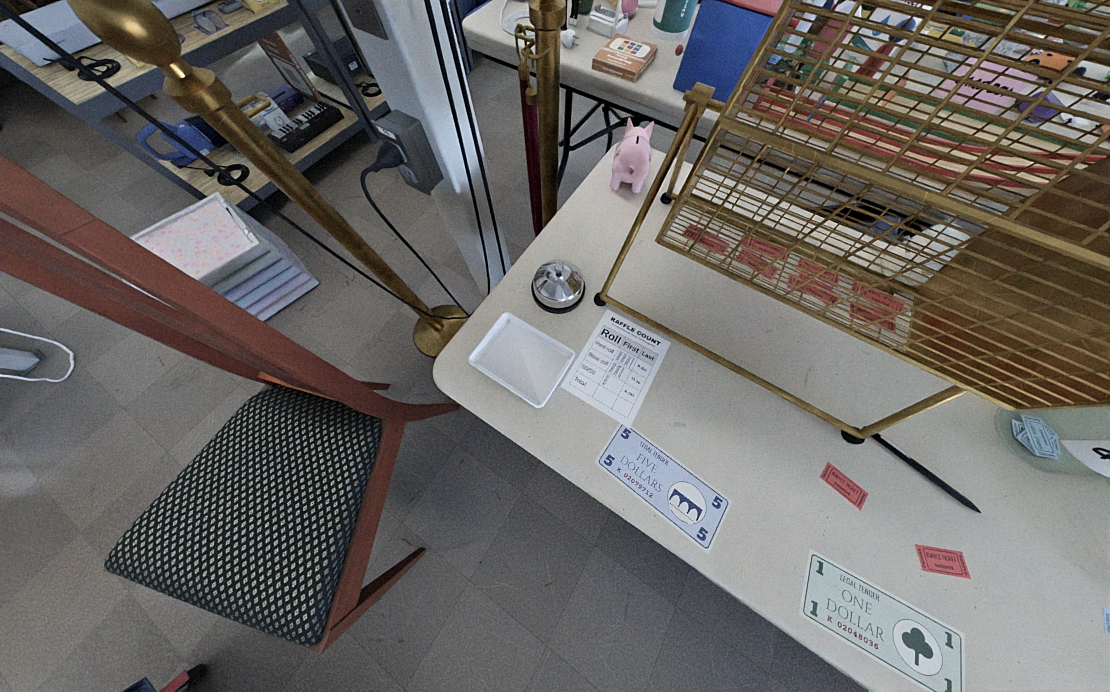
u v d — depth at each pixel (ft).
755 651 2.675
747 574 0.946
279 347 1.170
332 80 5.131
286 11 3.600
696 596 2.826
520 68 1.774
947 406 1.165
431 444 3.335
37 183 0.601
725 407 1.154
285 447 1.883
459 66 0.949
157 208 4.661
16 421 3.384
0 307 3.951
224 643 2.658
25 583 2.810
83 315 3.918
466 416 3.460
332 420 1.979
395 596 2.801
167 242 3.311
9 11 0.639
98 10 0.910
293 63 4.400
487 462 3.268
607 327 1.281
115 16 0.928
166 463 3.229
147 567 1.637
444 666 2.614
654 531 0.989
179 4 3.369
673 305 1.330
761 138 0.509
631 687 2.574
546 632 2.711
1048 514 1.021
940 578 0.947
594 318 1.300
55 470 3.191
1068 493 1.048
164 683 2.552
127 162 5.058
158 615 2.729
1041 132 0.398
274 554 1.654
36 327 3.843
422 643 2.672
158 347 3.753
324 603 1.627
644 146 1.418
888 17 1.930
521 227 4.589
